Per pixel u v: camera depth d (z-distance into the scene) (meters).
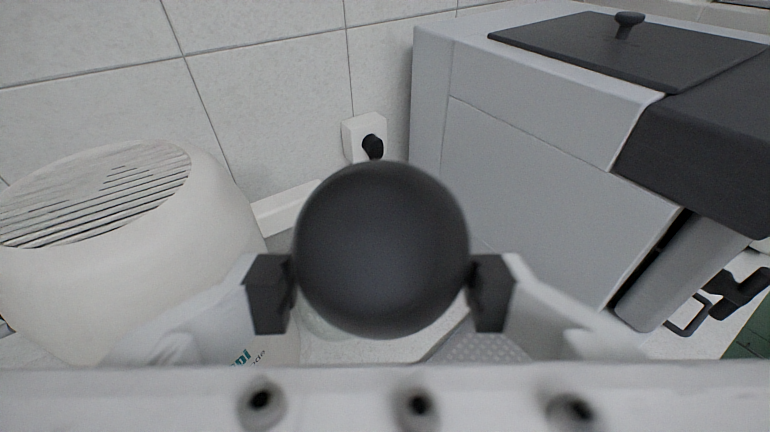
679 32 0.479
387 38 0.599
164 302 0.279
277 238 0.719
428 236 0.054
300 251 0.054
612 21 0.529
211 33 0.447
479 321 0.091
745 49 0.419
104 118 0.433
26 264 0.236
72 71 0.391
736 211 0.297
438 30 0.526
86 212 0.275
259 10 0.463
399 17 0.589
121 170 0.320
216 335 0.078
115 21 0.388
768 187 0.274
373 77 0.628
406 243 0.054
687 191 0.322
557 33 0.479
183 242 0.277
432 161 0.660
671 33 0.475
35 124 0.399
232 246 0.324
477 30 0.525
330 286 0.054
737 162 0.284
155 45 0.421
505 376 0.051
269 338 0.426
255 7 0.459
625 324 0.497
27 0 0.343
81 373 0.050
